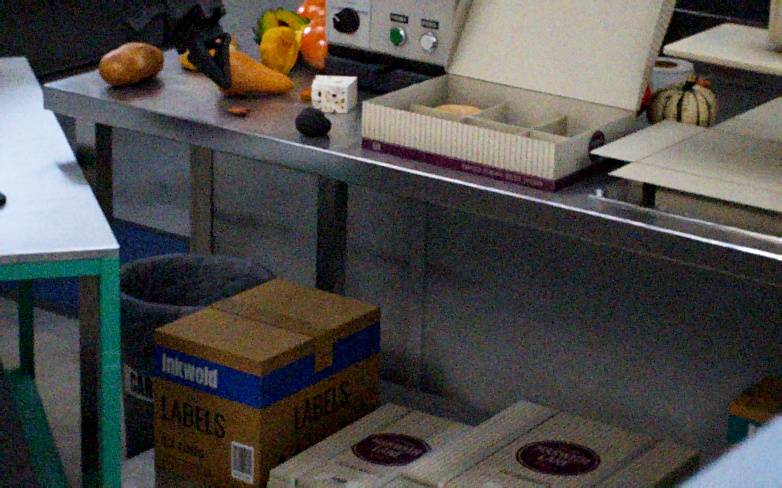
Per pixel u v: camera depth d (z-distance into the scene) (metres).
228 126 3.100
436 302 3.974
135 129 3.197
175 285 4.115
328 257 3.905
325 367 3.520
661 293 3.691
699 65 3.462
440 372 4.009
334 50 3.332
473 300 3.924
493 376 3.940
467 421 3.782
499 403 3.948
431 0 3.190
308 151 3.018
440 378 4.012
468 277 3.917
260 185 4.148
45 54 6.834
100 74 3.270
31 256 2.861
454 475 3.185
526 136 2.966
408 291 4.005
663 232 2.720
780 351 3.586
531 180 2.862
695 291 3.651
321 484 3.324
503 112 3.101
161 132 3.169
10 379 3.951
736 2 3.475
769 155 2.878
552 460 3.250
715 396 3.680
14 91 3.616
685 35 3.464
